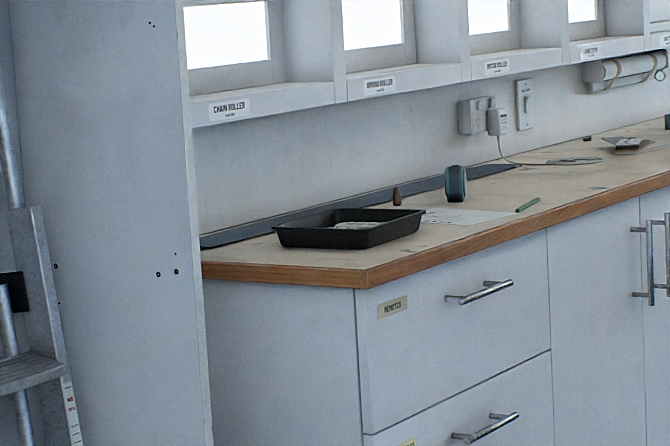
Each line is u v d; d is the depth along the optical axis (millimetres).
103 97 2400
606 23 4142
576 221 3050
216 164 2890
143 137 2371
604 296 3163
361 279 2433
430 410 2627
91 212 2446
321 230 2621
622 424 3253
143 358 2432
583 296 3085
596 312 3135
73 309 2494
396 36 3336
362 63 3221
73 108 2435
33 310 2436
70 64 2426
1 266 2481
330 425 2525
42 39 2448
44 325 2428
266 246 2699
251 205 2978
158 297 2399
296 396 2552
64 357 2436
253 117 2759
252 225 2904
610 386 3199
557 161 3610
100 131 2413
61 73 2438
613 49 3943
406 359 2561
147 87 2353
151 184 2375
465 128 3583
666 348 3427
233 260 2580
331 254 2584
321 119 3156
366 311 2461
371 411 2482
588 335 3109
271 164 3025
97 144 2420
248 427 2612
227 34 2874
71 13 2410
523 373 2891
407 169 3423
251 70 2922
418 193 3242
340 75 2972
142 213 2393
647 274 3247
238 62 2902
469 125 3577
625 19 4113
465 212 2946
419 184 3332
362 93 3034
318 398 2529
